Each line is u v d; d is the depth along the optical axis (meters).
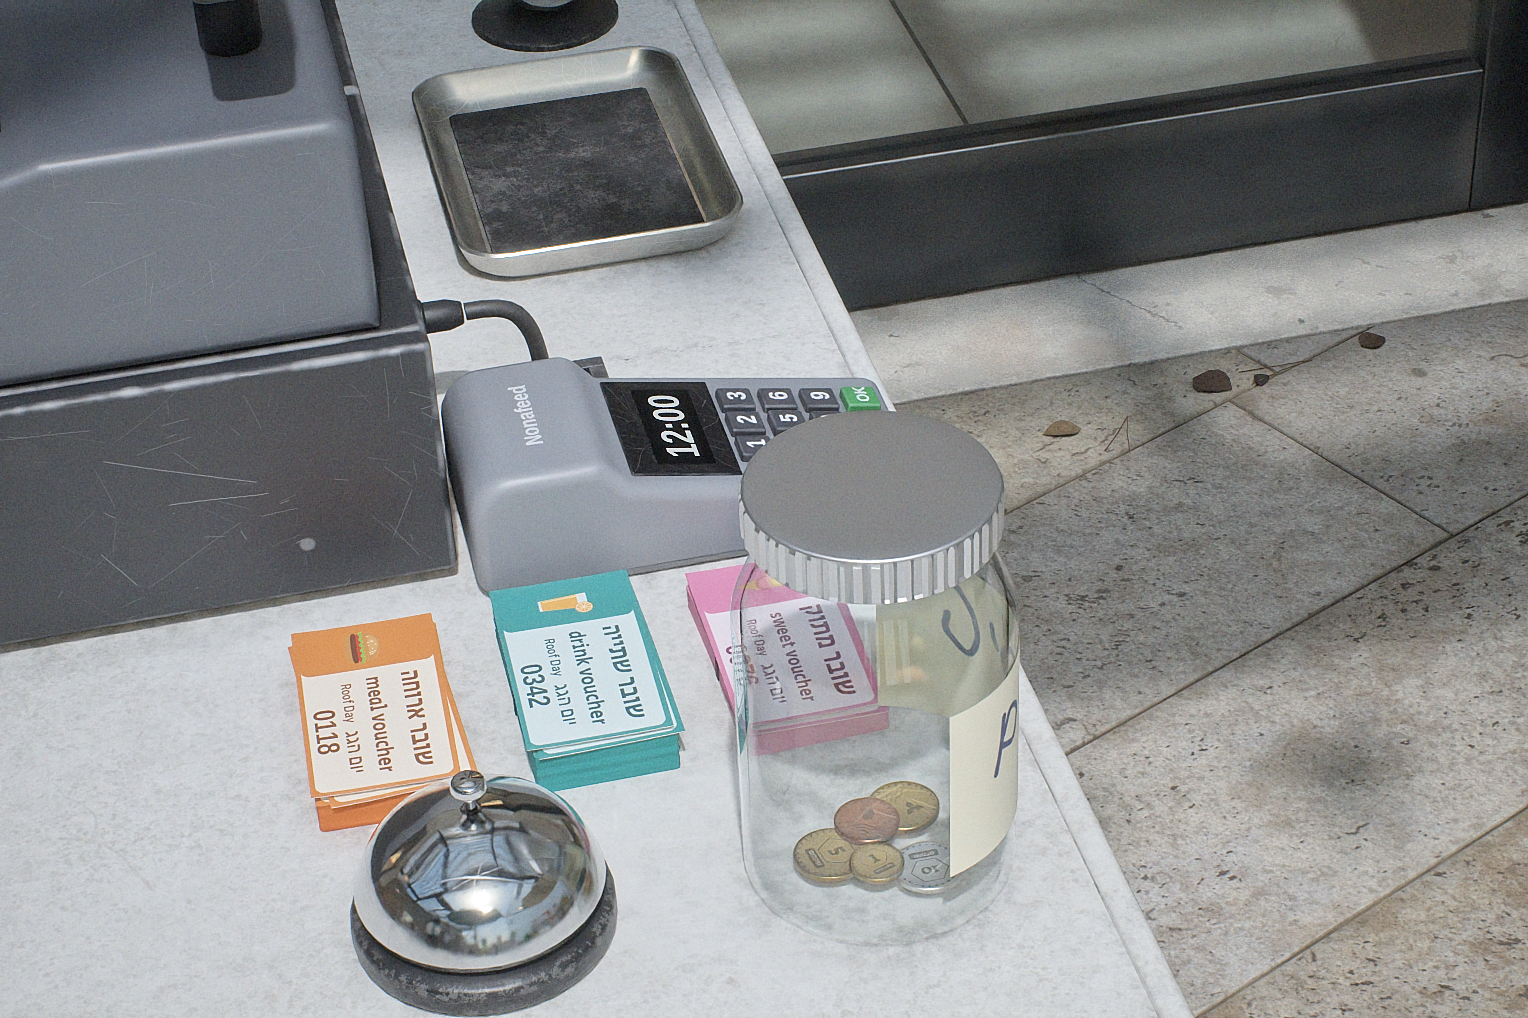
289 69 1.058
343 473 1.093
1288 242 2.938
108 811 1.036
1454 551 2.539
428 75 1.455
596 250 1.295
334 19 1.275
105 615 1.104
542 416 1.124
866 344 2.823
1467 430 2.678
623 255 1.302
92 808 1.038
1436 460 2.643
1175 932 2.190
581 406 1.129
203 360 1.068
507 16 1.485
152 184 1.024
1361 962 2.159
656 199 1.344
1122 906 0.980
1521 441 2.661
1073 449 2.678
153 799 1.040
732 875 0.999
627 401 1.152
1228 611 2.486
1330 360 2.775
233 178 1.029
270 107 1.036
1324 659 2.432
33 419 1.051
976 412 2.730
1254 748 2.348
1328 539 2.559
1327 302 2.849
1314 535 2.564
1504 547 2.540
